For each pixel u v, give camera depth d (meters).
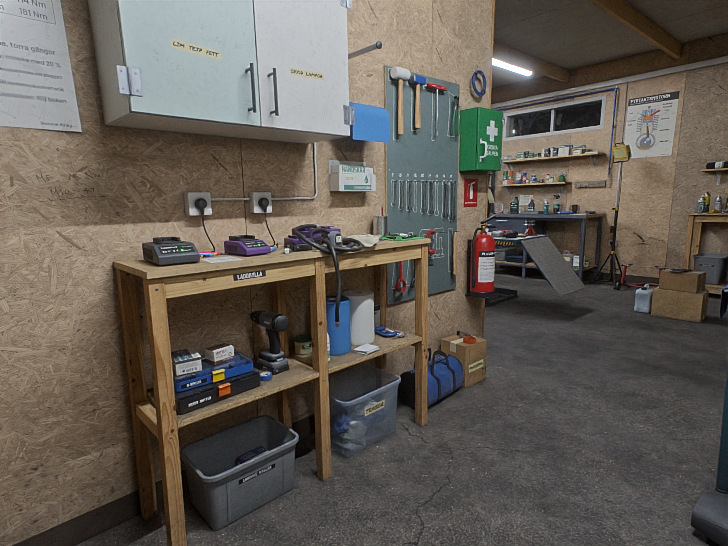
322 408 1.766
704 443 2.066
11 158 1.302
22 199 1.328
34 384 1.397
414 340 2.115
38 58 1.319
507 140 6.654
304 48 1.582
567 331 3.729
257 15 1.452
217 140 1.698
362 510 1.647
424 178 2.518
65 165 1.387
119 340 1.543
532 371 2.899
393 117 2.298
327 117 1.682
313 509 1.658
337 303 1.657
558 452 1.995
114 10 1.219
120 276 1.480
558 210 6.078
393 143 2.319
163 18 1.266
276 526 1.579
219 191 1.724
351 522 1.589
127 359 1.544
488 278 2.809
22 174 1.322
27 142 1.322
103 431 1.543
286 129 1.578
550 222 6.335
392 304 2.474
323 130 1.675
